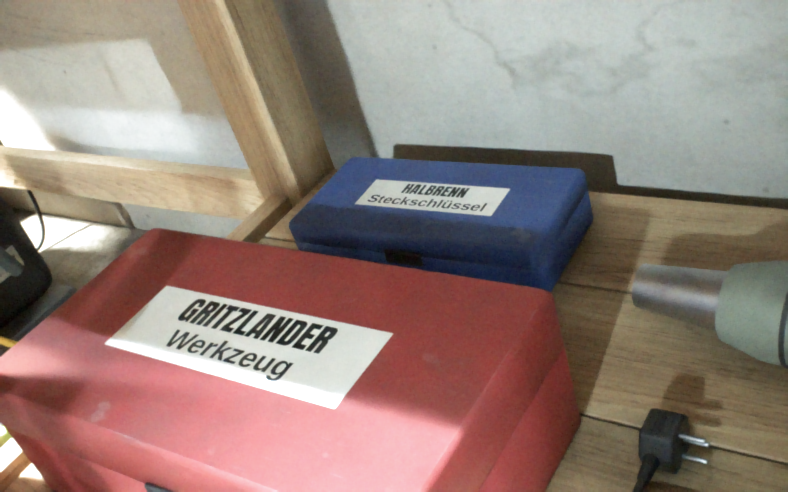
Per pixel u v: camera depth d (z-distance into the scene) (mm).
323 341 611
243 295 683
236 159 1260
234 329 650
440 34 937
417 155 1067
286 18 1039
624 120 885
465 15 906
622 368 696
